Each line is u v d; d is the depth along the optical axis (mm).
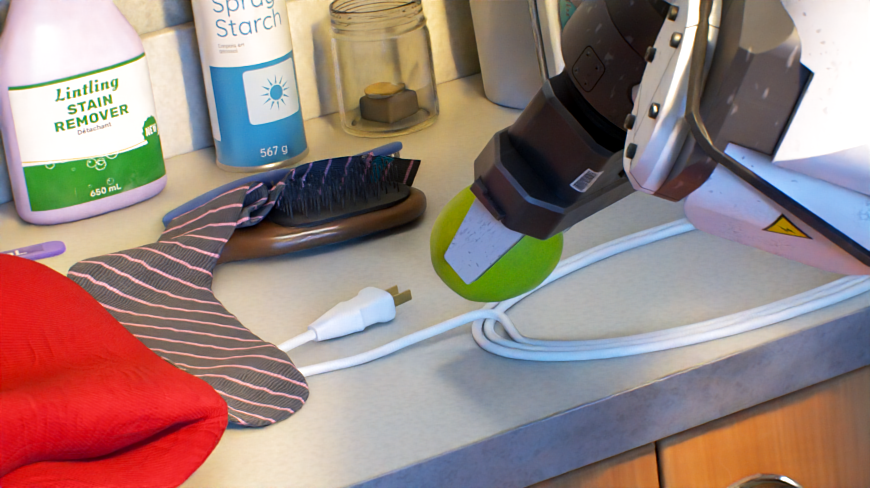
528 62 1718
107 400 1181
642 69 1137
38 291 1352
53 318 1327
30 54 1583
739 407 1299
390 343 1344
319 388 1314
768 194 832
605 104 1157
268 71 1656
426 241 1507
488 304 1383
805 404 1356
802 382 1315
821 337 1313
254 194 1533
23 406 1167
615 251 1445
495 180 1195
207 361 1359
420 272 1459
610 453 1266
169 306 1448
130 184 1633
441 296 1418
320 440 1251
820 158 804
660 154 849
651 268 1419
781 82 801
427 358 1334
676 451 1321
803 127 802
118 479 1193
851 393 1370
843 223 859
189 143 1735
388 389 1301
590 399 1258
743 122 811
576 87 1183
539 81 1721
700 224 896
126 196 1634
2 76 1589
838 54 785
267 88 1659
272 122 1667
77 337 1308
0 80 1591
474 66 1830
